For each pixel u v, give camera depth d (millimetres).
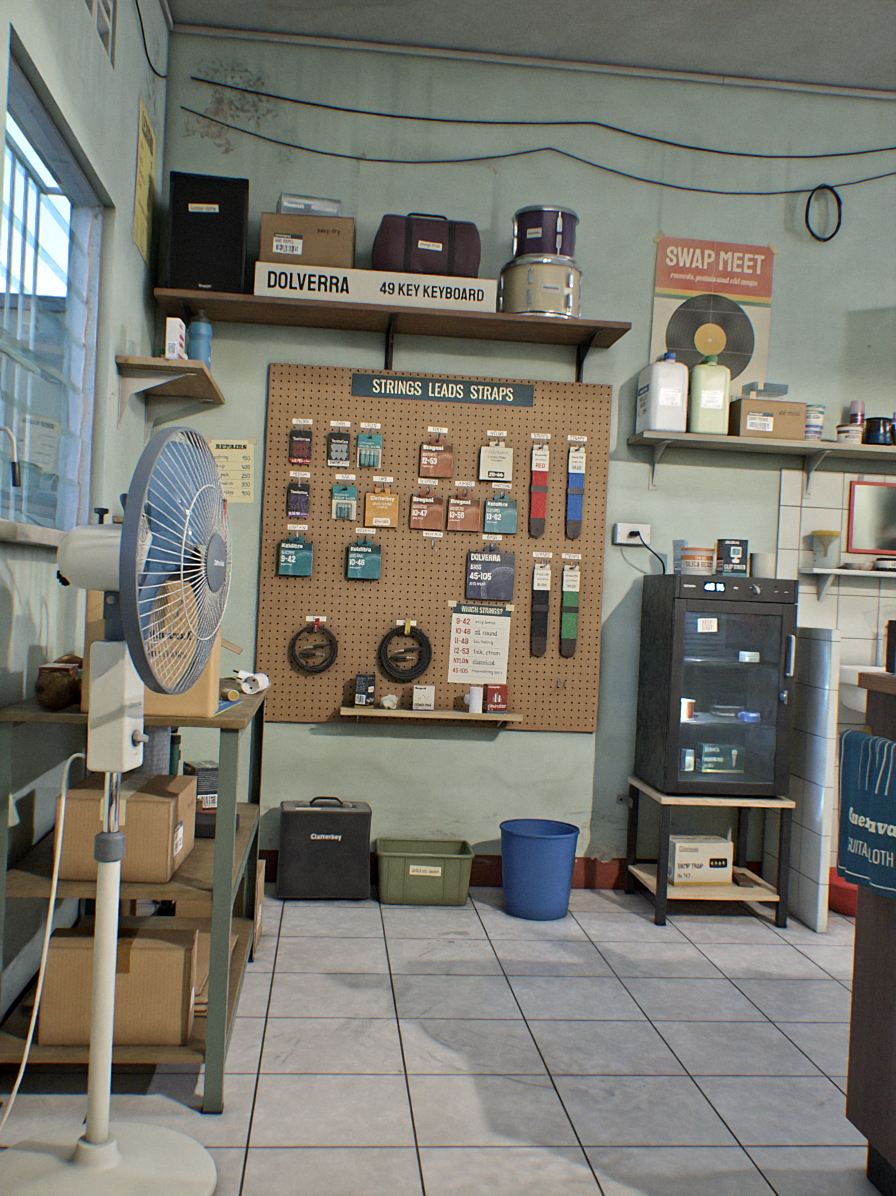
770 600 3542
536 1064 2429
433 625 3830
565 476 3869
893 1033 1900
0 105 1991
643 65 3869
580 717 3884
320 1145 2034
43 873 2211
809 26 3558
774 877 3856
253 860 3026
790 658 3551
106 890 1829
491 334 3773
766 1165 2037
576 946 3263
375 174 3815
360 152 3809
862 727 3999
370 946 3175
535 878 3491
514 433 3850
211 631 1856
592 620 3884
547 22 3609
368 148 3812
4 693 2185
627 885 3870
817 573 3945
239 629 3788
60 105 2399
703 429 3728
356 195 3809
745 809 3908
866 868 1888
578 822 3910
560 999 2828
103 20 2836
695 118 3922
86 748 2964
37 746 2456
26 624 2320
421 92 3827
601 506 3882
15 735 2276
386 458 3808
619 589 3915
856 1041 2027
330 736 3822
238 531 3784
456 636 3837
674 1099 2290
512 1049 2503
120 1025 2160
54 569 2533
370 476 3803
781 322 3961
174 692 1801
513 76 3857
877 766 1853
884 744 1843
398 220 3580
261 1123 2106
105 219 3019
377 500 3792
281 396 3771
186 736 3775
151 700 2128
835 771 3991
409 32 3716
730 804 3522
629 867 3854
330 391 3787
